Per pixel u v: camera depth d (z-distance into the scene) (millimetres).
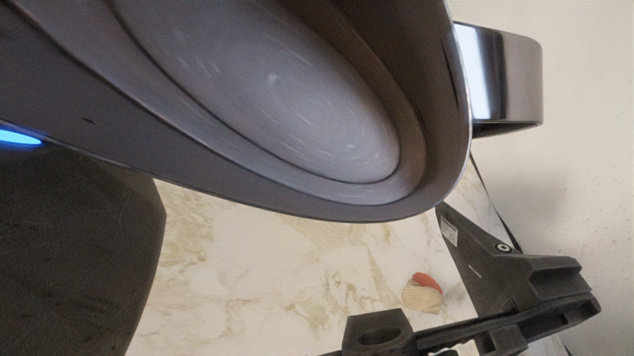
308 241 204
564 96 190
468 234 91
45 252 54
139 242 65
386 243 236
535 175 247
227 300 178
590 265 246
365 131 130
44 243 54
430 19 67
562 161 218
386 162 140
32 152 55
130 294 63
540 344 337
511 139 250
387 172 142
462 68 64
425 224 263
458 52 62
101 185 61
